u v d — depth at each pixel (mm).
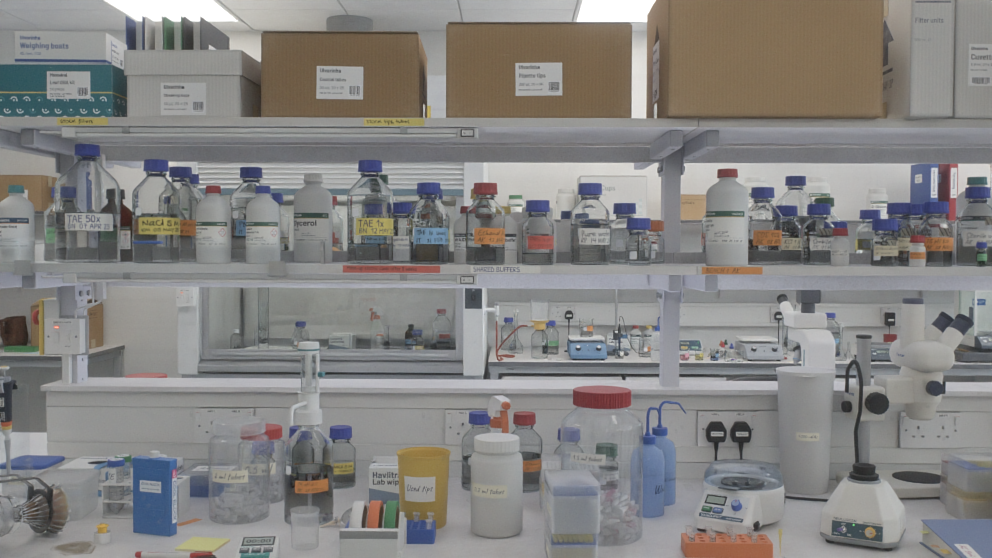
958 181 5652
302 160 2487
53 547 1876
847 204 5664
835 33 2085
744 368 4976
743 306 5627
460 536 1957
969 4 2100
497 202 5689
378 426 2463
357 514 1800
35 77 2175
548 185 5683
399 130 2141
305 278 2152
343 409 2463
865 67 2087
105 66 2172
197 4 5082
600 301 5696
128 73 2164
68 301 2484
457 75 2138
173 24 2624
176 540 1923
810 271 2129
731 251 2140
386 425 2463
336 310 5620
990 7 2100
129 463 2270
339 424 2464
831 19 2084
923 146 2510
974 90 2105
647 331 5586
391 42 2140
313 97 2142
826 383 2285
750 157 2473
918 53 2081
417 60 2141
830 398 2299
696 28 2089
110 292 5731
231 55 2157
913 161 2468
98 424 2472
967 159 2466
